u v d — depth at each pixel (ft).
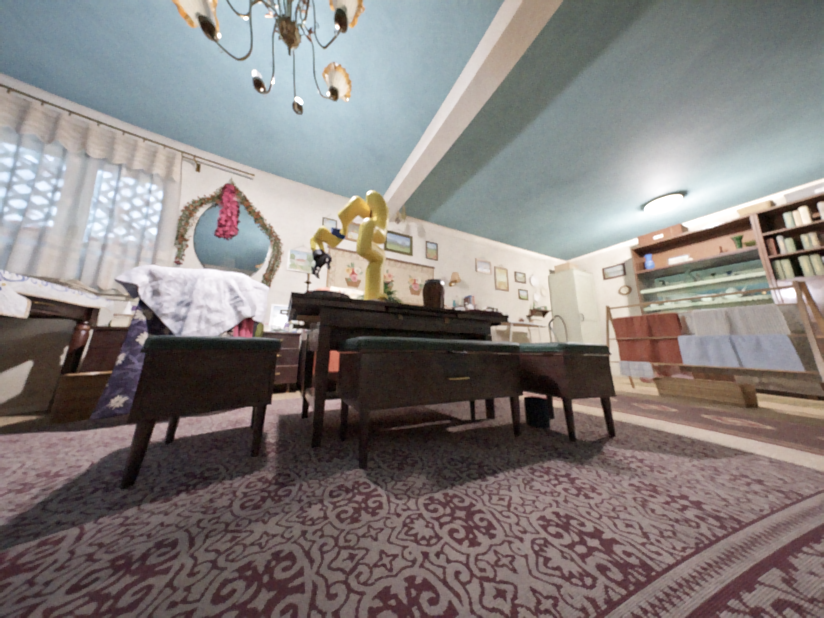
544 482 2.332
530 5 4.656
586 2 5.131
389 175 9.178
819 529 2.170
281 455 2.874
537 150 8.149
